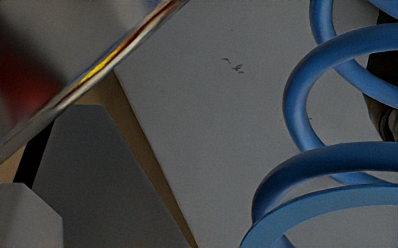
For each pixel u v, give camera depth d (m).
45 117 0.077
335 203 0.189
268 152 0.423
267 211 0.215
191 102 0.412
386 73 0.309
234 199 0.452
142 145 0.474
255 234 0.203
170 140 0.433
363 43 0.209
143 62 0.401
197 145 0.431
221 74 0.395
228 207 0.458
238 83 0.396
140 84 0.411
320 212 0.192
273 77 0.389
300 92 0.229
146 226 0.081
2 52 0.075
